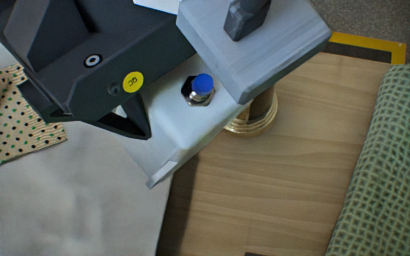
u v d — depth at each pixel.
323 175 0.714
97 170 0.661
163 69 0.348
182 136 0.392
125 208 0.646
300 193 0.706
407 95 0.718
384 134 0.699
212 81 0.385
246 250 0.682
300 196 0.705
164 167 0.421
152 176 0.422
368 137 0.712
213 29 0.274
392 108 0.711
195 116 0.395
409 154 0.698
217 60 0.274
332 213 0.698
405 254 0.662
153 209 0.647
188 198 0.702
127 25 0.355
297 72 0.761
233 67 0.271
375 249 0.656
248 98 0.279
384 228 0.667
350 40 1.867
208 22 0.275
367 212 0.668
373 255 0.653
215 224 0.692
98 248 0.631
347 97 0.750
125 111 0.417
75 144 0.671
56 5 0.346
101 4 0.348
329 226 0.693
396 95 0.719
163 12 0.355
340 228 0.665
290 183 0.710
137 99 0.378
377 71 0.764
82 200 0.649
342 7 1.912
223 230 0.689
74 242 0.633
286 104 0.746
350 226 0.662
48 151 0.667
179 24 0.286
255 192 0.706
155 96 0.394
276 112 0.731
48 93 0.350
